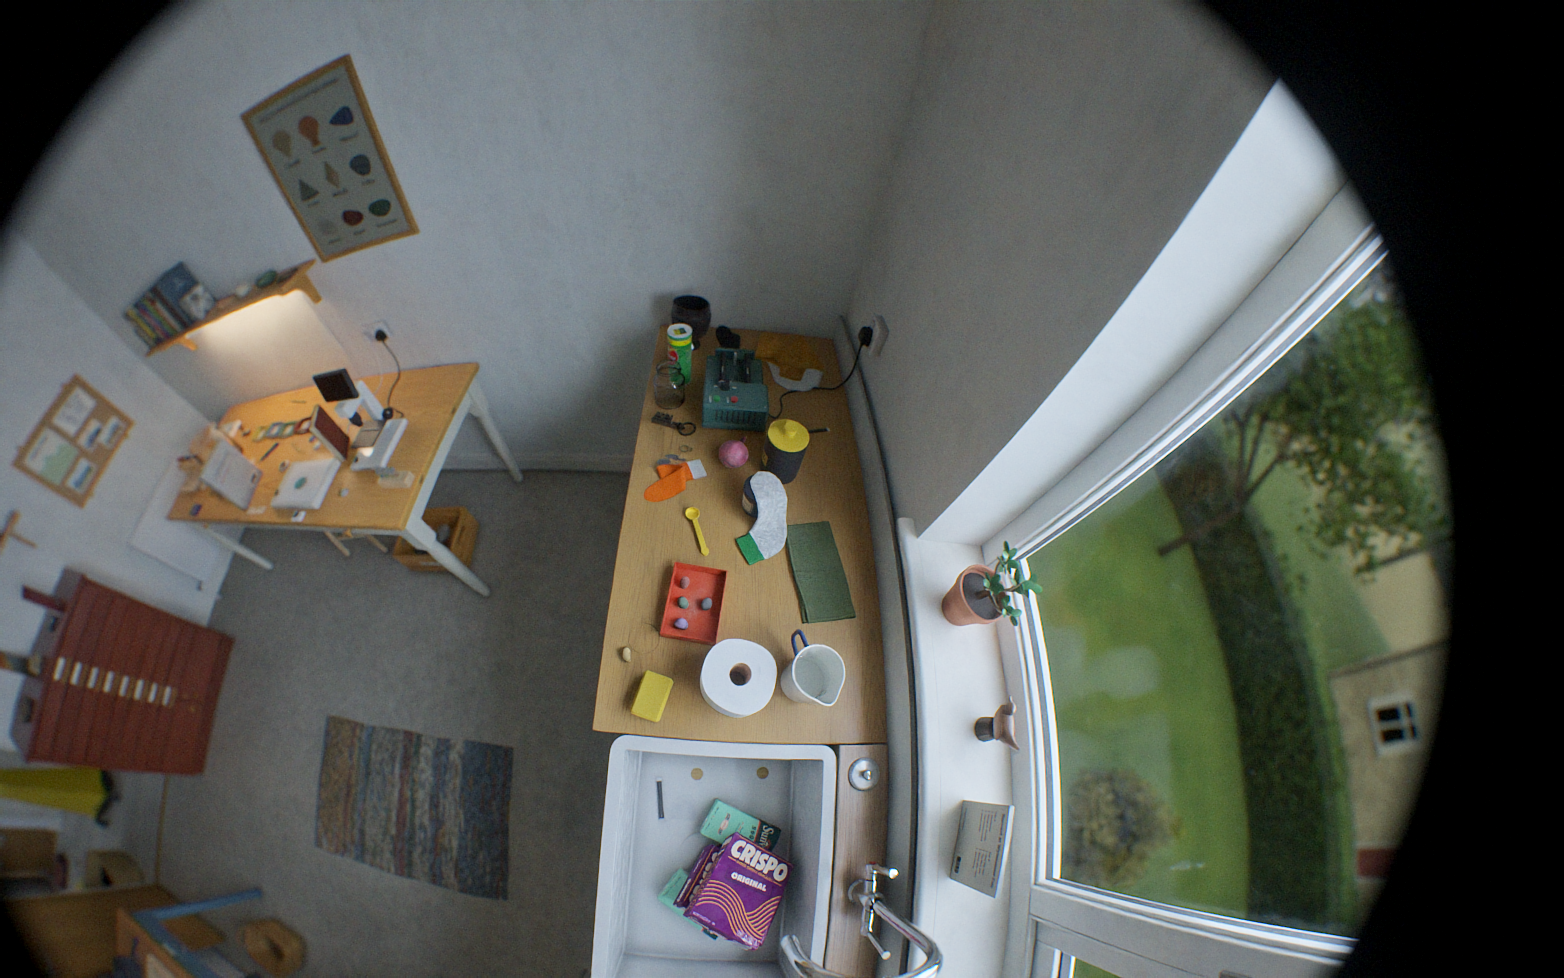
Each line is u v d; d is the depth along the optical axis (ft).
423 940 3.799
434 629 5.749
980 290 1.640
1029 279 1.264
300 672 5.346
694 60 1.776
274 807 4.339
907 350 2.581
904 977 0.981
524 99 1.998
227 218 2.152
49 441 2.034
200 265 2.498
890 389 2.920
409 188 2.552
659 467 3.287
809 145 2.328
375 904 3.938
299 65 1.183
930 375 2.288
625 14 1.445
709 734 2.491
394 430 4.085
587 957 3.904
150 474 4.104
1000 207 1.316
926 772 1.918
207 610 5.629
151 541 4.154
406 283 3.552
